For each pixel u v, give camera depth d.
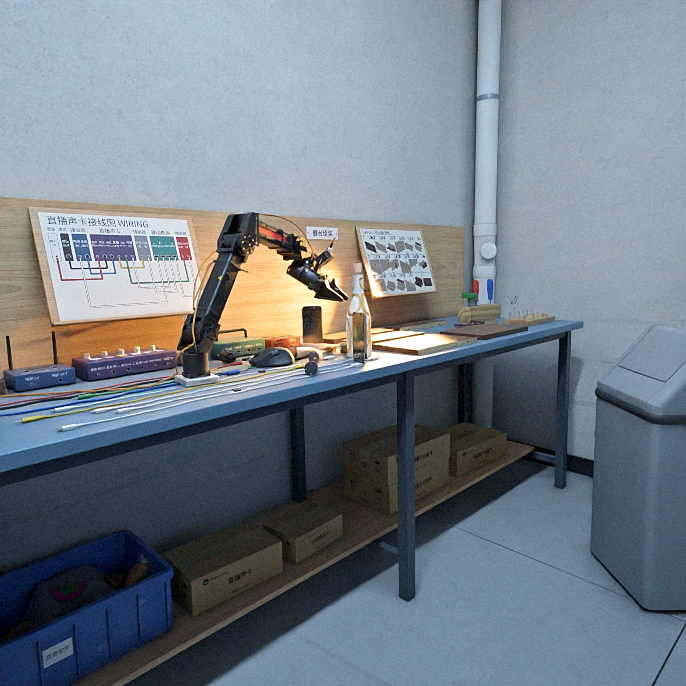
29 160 1.374
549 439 2.759
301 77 1.964
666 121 2.233
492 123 2.668
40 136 1.387
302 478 2.044
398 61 2.331
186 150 1.670
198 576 1.405
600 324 2.510
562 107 2.525
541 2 2.544
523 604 1.662
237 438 1.898
